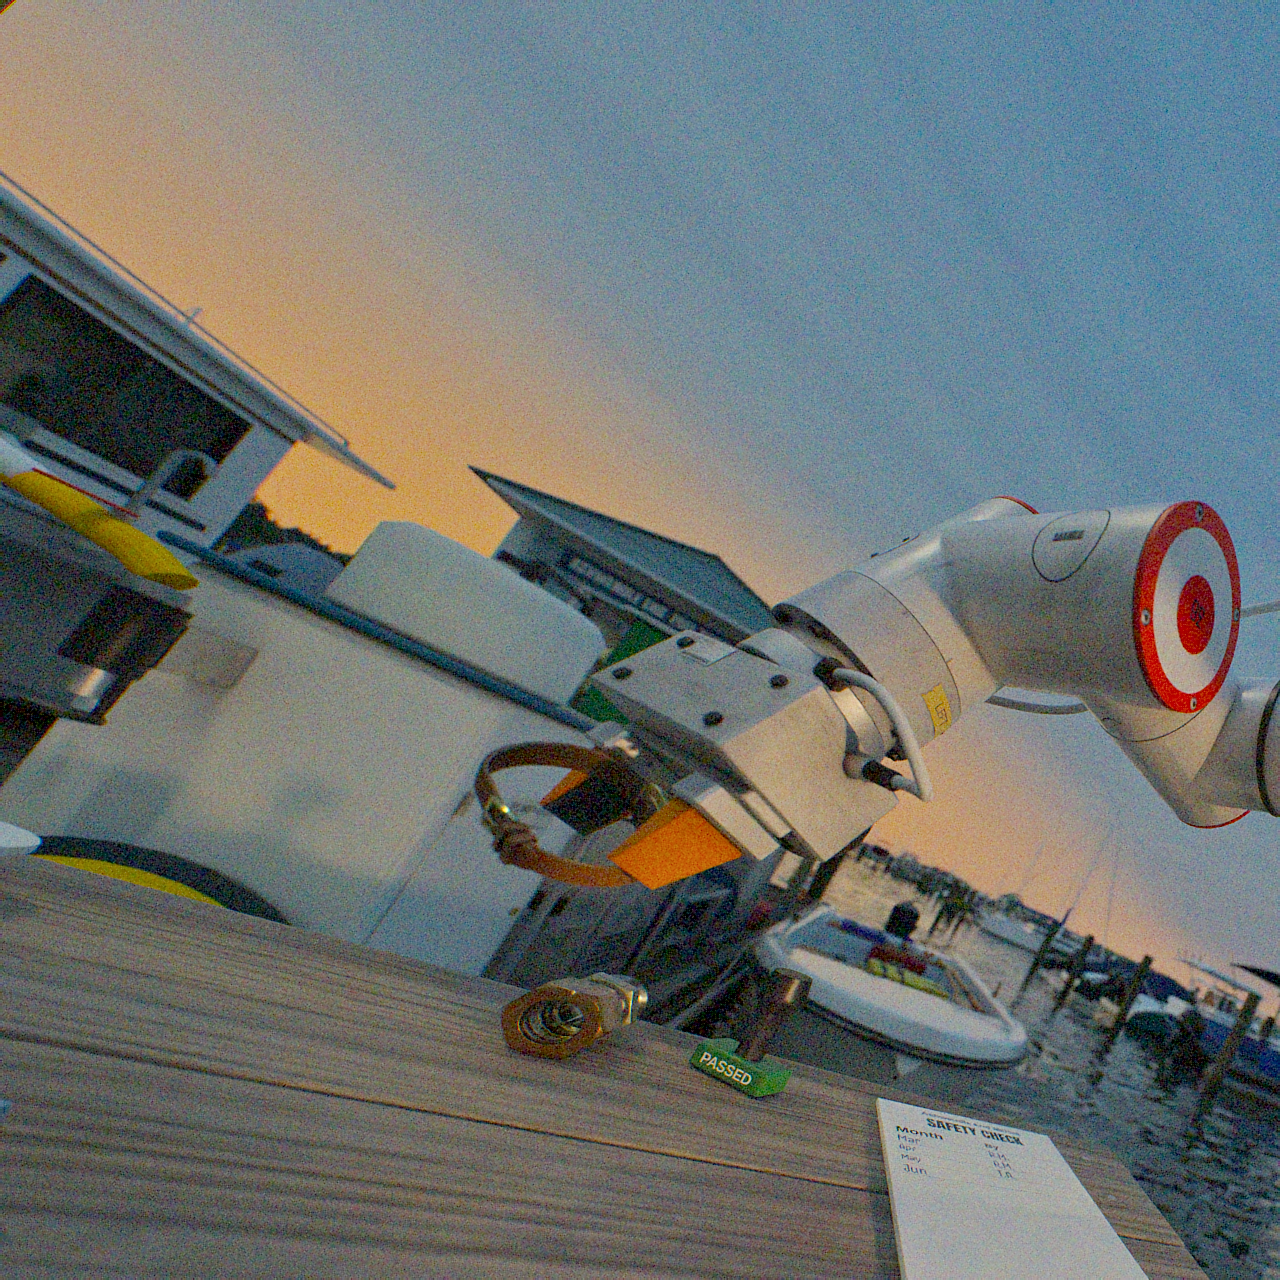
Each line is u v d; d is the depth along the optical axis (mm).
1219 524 221
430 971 291
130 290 2586
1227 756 288
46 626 2280
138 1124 154
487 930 1314
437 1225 164
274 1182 155
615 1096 259
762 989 319
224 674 875
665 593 4810
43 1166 135
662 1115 261
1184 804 337
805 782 210
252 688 901
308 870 943
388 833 982
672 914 2511
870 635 229
